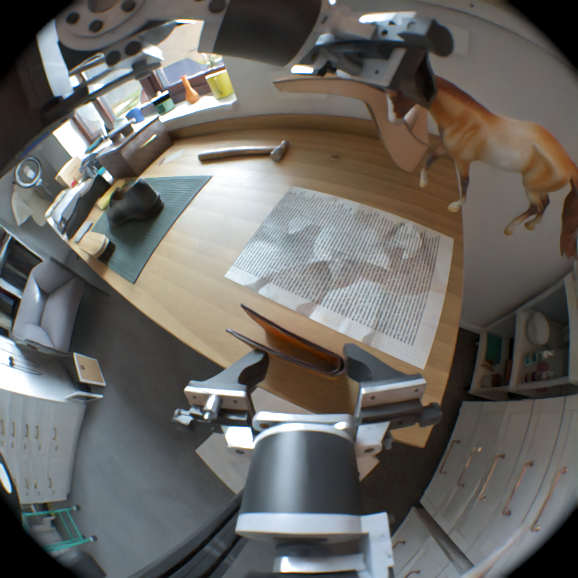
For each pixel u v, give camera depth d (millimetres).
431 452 754
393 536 494
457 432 666
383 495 703
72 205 628
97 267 410
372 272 277
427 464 728
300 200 357
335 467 69
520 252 437
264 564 545
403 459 777
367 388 114
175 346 1265
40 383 813
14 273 1244
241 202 384
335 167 387
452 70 191
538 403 293
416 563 243
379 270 277
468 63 156
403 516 606
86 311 1599
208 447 568
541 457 174
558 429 168
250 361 169
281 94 409
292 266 302
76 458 917
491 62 121
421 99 83
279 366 248
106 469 890
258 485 64
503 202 366
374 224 310
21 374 667
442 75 213
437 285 252
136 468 906
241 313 286
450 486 470
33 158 797
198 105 540
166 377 1182
